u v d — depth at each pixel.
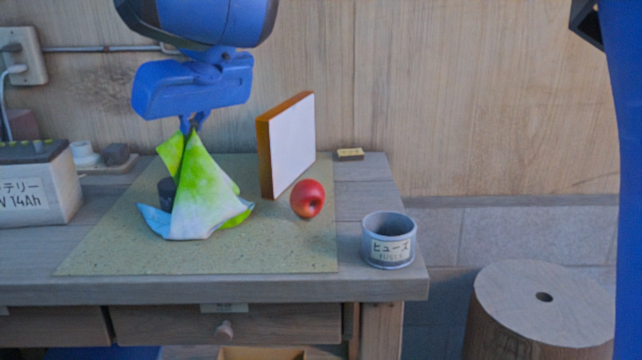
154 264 0.689
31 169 0.759
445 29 0.990
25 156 0.754
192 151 0.755
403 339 1.353
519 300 1.029
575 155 1.111
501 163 1.120
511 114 1.068
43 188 0.774
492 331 0.988
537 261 1.163
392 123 1.078
